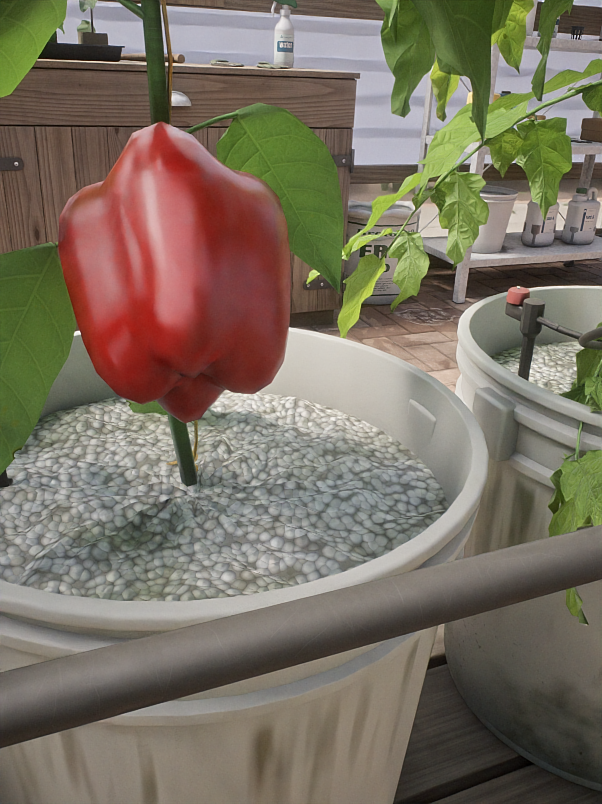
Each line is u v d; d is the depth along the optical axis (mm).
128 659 169
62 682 163
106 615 236
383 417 461
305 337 484
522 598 209
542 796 504
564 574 212
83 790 294
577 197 3213
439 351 2521
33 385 332
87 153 2111
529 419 423
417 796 505
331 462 417
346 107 2351
